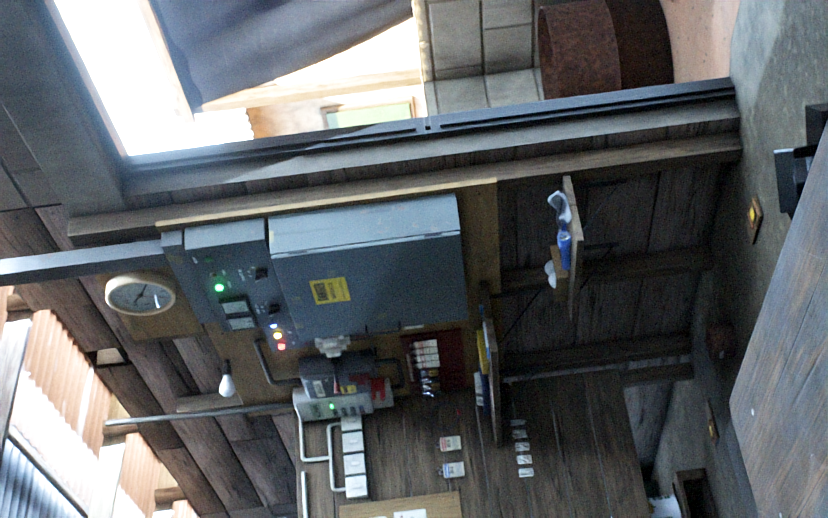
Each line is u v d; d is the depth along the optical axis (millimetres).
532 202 4129
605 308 4847
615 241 4410
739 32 3713
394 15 6085
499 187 3887
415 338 4654
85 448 5382
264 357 4608
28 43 3211
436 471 4909
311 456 4990
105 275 4053
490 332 4230
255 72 6022
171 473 5828
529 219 4220
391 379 4968
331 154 3877
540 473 4868
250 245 3825
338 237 3785
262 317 4230
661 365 5112
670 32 4674
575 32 4728
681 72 4576
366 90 6091
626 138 3867
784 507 969
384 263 3857
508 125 3864
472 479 4877
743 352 4190
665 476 6121
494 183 3830
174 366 4882
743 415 1066
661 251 4489
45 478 4980
